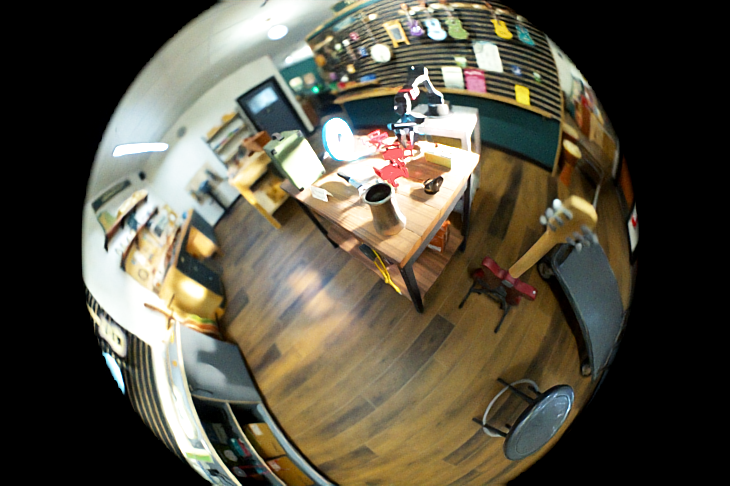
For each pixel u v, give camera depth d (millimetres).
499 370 661
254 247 2256
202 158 2737
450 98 1513
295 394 1015
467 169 588
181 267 1354
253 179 3666
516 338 714
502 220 1168
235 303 1813
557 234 207
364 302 1282
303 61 4880
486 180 1432
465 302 1004
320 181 913
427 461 431
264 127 3502
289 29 1381
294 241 1958
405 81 1683
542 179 1134
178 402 312
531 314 734
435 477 283
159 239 1680
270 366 1216
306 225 2029
